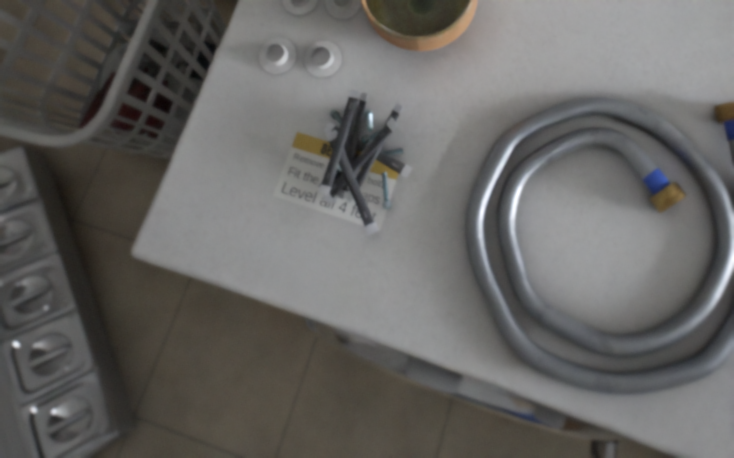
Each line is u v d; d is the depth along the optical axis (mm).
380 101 878
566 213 823
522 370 777
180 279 1775
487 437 1633
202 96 895
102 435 1574
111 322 1754
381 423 1653
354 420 1658
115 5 2015
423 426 1646
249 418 1672
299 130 873
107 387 1636
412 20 893
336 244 829
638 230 813
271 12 924
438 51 893
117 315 1758
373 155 834
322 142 866
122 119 1362
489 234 822
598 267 803
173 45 1490
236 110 886
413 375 833
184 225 848
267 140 872
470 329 793
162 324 1745
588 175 834
